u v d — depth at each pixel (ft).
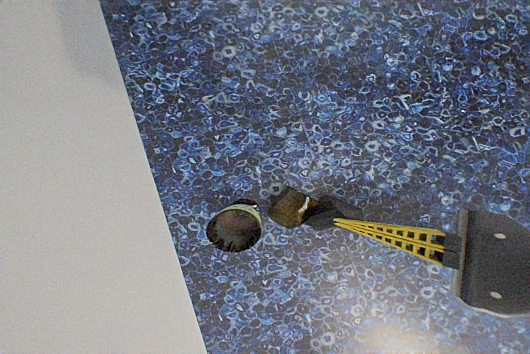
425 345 1.072
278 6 1.190
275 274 1.098
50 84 0.688
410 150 1.135
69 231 0.586
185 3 1.193
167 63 1.172
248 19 1.186
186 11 1.190
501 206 1.114
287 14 1.186
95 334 0.562
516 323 1.077
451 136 1.139
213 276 1.099
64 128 0.684
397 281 1.093
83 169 0.703
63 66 0.769
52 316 0.482
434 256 0.611
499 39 1.172
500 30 1.175
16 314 0.424
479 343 1.072
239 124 1.148
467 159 1.131
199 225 1.115
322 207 1.106
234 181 1.129
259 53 1.173
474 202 1.116
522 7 1.183
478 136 1.138
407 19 1.181
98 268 0.636
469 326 1.077
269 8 1.189
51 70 0.711
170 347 0.826
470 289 0.493
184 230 1.114
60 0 0.875
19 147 0.533
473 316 1.080
